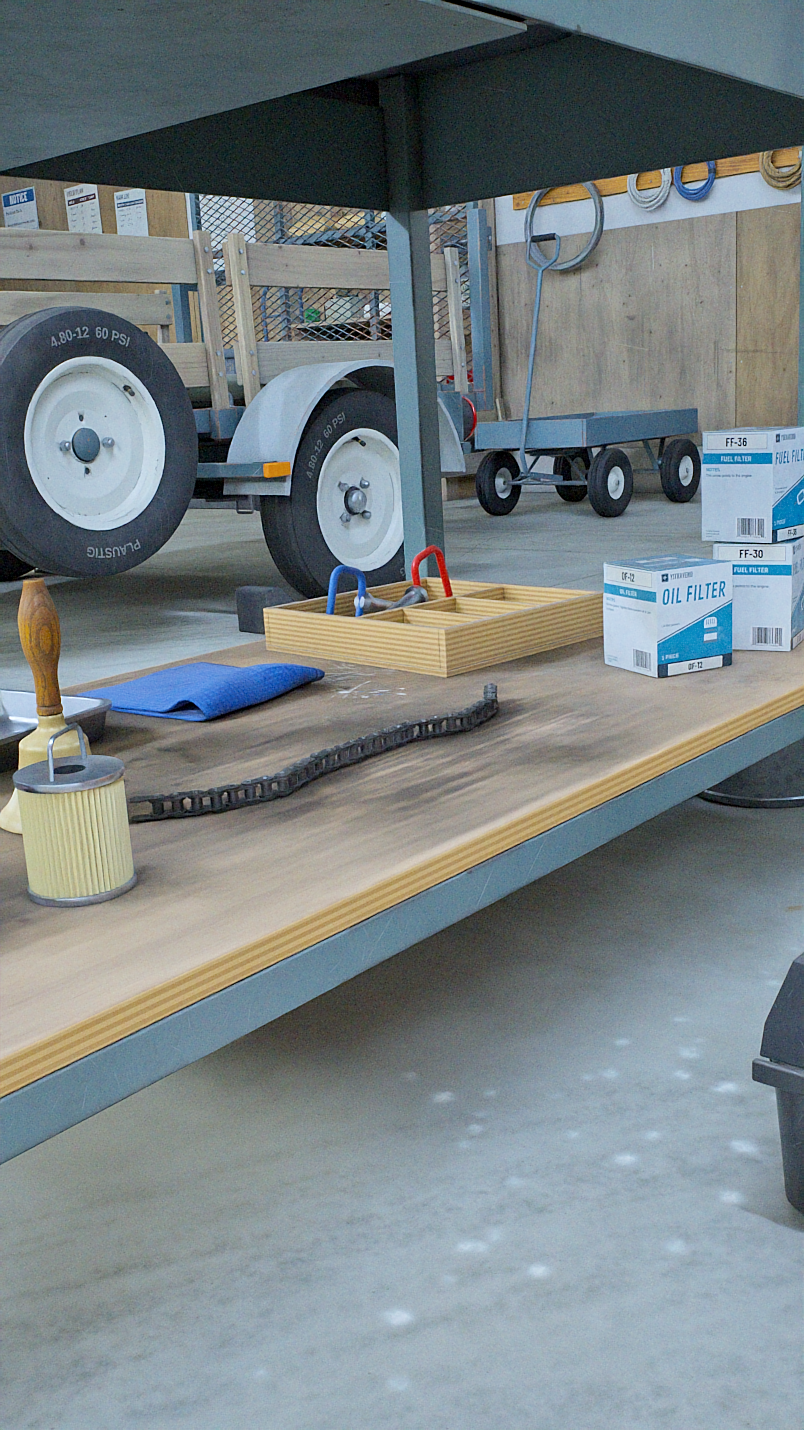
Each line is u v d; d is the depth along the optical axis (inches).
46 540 97.94
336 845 31.51
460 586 60.76
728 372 219.74
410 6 28.11
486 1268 30.74
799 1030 30.20
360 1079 39.56
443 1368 27.68
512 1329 28.70
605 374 234.76
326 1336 28.82
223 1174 35.10
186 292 172.83
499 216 242.12
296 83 34.42
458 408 129.98
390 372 123.52
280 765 38.65
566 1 31.35
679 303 222.67
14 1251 32.37
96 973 25.14
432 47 31.59
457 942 48.94
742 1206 32.48
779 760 60.86
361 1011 43.91
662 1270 30.32
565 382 240.44
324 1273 30.90
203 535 204.58
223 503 133.77
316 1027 42.98
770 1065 30.65
